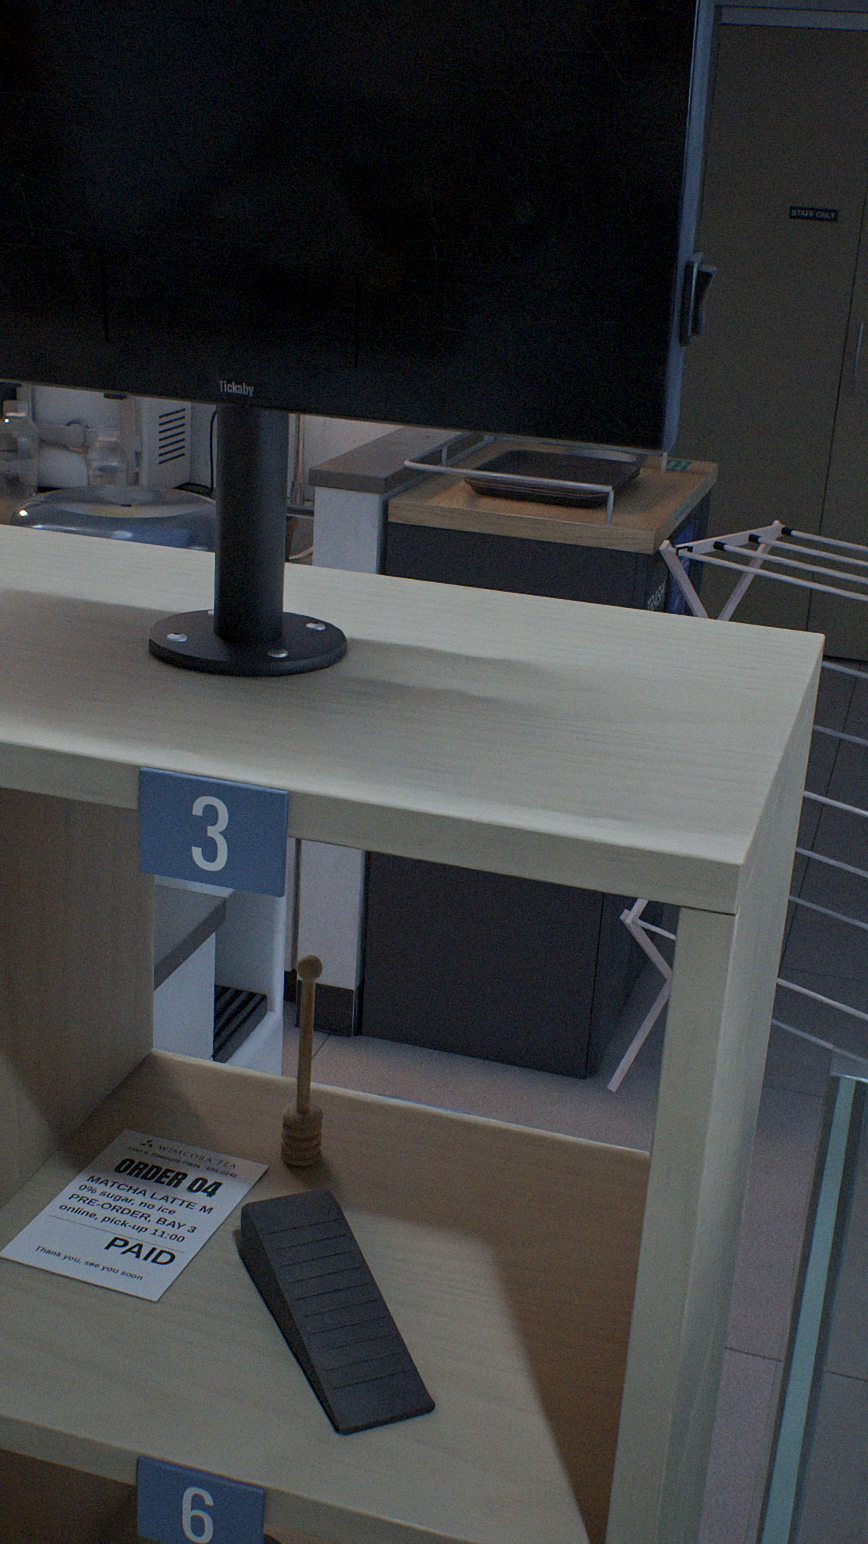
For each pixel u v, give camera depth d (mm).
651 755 617
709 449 6166
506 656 722
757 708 677
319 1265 753
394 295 624
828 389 5989
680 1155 568
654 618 795
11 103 635
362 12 586
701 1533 2285
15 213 654
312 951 3435
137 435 3601
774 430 6083
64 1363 718
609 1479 676
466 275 615
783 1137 3214
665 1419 602
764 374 6034
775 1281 2803
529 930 3297
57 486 3715
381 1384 707
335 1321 729
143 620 739
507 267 609
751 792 588
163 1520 677
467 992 3376
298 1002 3473
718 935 541
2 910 771
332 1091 933
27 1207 818
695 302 601
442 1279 786
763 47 5714
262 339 646
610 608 807
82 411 3643
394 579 833
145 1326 743
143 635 718
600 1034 3340
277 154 615
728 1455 2424
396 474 3143
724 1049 571
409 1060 3393
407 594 807
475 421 638
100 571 812
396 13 583
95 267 653
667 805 572
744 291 5967
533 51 576
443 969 3375
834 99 5702
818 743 5371
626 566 3027
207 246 638
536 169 592
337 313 633
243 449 670
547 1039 3359
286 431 677
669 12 558
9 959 785
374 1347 721
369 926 3392
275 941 2255
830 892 4293
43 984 821
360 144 605
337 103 602
